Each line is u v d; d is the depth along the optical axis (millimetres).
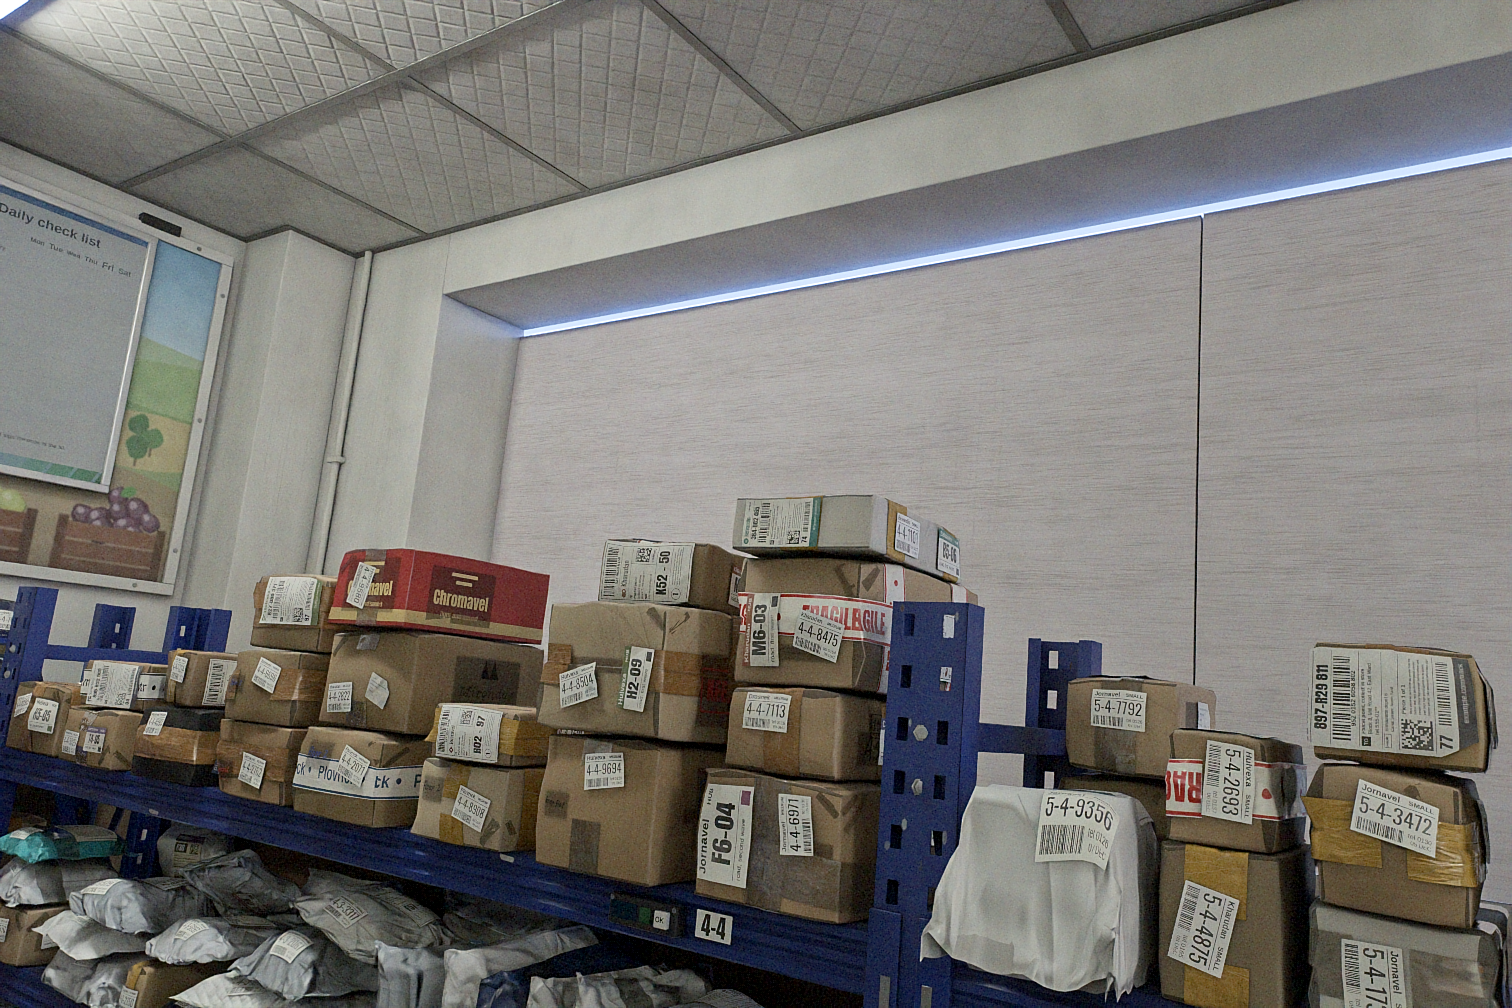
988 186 2078
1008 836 892
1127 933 856
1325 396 1877
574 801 1209
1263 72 1765
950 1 1831
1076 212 2152
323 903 1554
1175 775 876
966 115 2074
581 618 1249
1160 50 1874
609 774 1188
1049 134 1964
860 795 1072
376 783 1416
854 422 2421
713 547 1260
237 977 1573
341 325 3140
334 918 1533
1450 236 1818
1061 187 2058
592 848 1184
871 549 1091
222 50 2176
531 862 1283
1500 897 1610
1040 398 2178
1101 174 1999
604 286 2759
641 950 1458
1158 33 1863
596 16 1955
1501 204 1785
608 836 1175
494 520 3041
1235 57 1796
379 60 2152
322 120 2414
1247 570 1892
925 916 993
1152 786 1094
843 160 2223
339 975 1523
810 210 2247
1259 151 1880
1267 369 1940
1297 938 877
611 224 2587
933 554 1223
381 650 1494
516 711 1323
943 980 968
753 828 1095
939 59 1992
